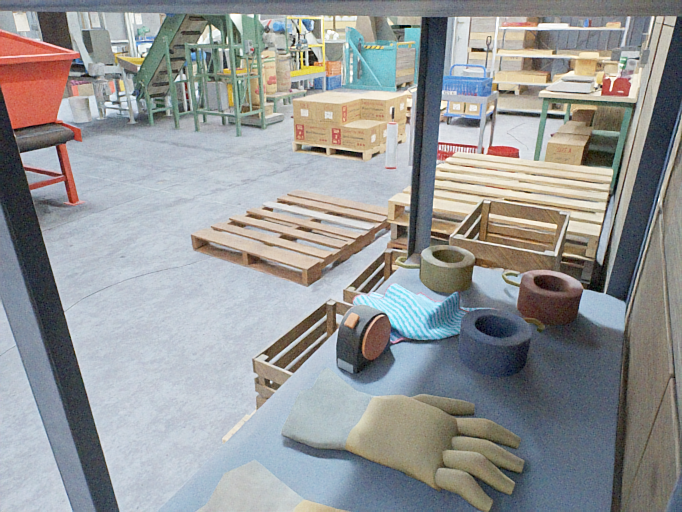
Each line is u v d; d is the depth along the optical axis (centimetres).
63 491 173.9
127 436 196.9
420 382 66.6
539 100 822.5
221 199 456.7
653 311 59.0
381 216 382.2
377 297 84.8
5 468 182.8
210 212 425.9
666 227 66.4
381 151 609.8
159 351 247.3
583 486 51.8
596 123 679.0
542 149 633.3
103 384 224.9
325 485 51.9
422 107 91.1
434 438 53.8
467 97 463.3
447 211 250.0
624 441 58.1
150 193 472.5
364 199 456.8
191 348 249.6
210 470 53.6
